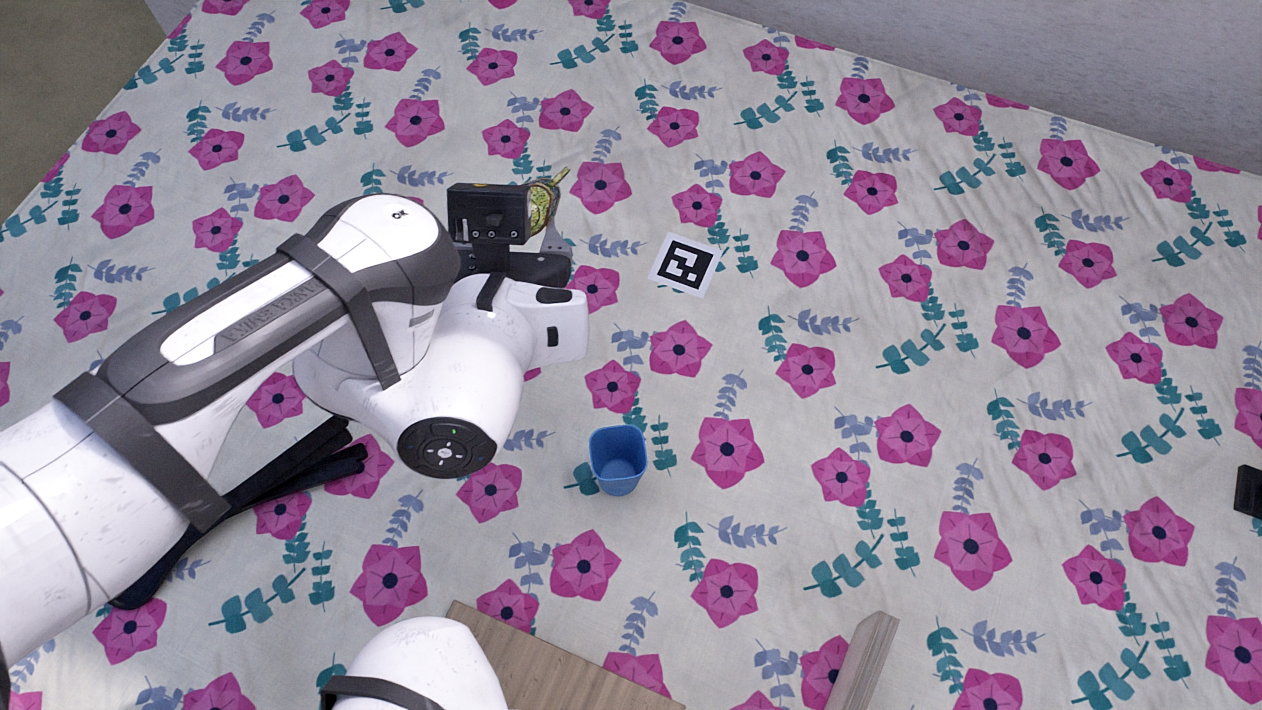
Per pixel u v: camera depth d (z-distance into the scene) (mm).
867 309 1135
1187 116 1331
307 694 932
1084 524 1008
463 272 780
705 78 1311
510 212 698
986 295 1143
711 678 937
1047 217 1196
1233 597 970
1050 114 1276
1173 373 1091
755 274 1159
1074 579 980
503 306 692
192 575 989
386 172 1238
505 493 1029
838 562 990
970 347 1109
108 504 441
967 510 1016
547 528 1010
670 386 1088
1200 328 1119
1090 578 981
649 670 941
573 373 1097
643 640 954
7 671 387
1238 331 1117
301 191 1224
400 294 566
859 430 1061
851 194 1215
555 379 1093
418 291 573
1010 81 1404
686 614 966
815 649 949
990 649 948
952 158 1242
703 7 1525
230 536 1008
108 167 1245
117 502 444
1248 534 1001
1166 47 1248
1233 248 1172
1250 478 1018
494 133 1267
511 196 693
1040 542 999
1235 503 1013
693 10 1374
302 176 1235
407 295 570
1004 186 1220
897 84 1303
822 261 1167
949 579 981
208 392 467
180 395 457
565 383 1091
